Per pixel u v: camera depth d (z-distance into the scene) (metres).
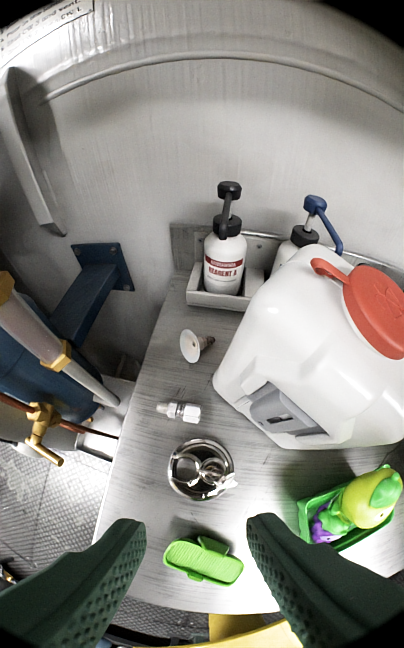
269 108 0.136
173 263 0.374
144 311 0.525
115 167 0.232
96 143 0.199
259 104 0.135
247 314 0.110
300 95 0.109
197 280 0.306
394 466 0.151
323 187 0.198
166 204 0.276
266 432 0.194
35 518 0.677
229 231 0.223
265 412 0.127
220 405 0.232
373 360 0.071
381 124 0.090
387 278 0.080
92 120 0.168
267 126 0.156
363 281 0.076
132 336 0.657
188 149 0.202
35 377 0.199
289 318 0.086
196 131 0.180
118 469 0.193
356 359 0.072
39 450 0.170
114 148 0.206
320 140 0.148
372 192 0.171
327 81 0.079
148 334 0.623
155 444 0.209
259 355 0.113
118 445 0.209
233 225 0.217
